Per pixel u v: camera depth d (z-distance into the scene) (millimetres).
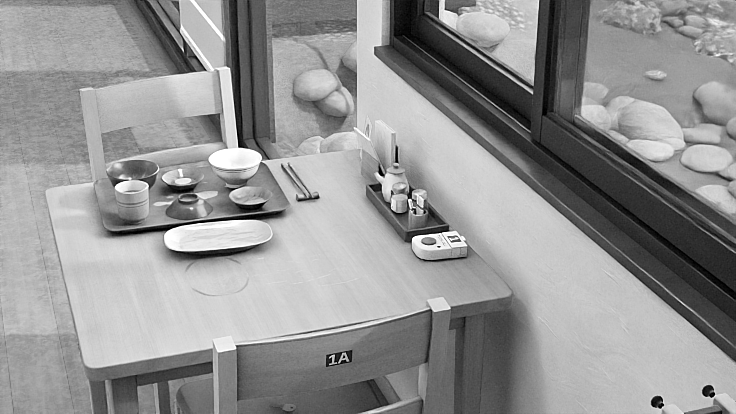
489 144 2185
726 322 1579
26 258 3818
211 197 2499
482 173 2286
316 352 1854
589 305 1934
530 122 2202
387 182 2458
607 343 1893
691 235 1670
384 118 2807
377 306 2082
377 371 1928
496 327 2324
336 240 2325
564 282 2010
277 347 1827
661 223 1742
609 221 1870
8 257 3824
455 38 2503
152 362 1925
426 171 2582
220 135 4844
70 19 6467
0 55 5852
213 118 4942
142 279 2173
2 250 3871
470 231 2385
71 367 3218
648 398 1791
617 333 1856
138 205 2352
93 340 1973
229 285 2152
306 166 2675
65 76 5549
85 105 2915
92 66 5692
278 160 2707
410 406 2014
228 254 2267
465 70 2456
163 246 2298
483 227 2318
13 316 3473
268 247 2296
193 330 2004
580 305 1965
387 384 3053
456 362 2231
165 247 2294
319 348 1852
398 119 2712
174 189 2537
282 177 2616
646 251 1773
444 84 2465
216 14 4592
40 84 5440
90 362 1910
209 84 3071
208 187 2548
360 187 2566
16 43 6043
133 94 2990
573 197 1956
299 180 2580
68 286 2147
